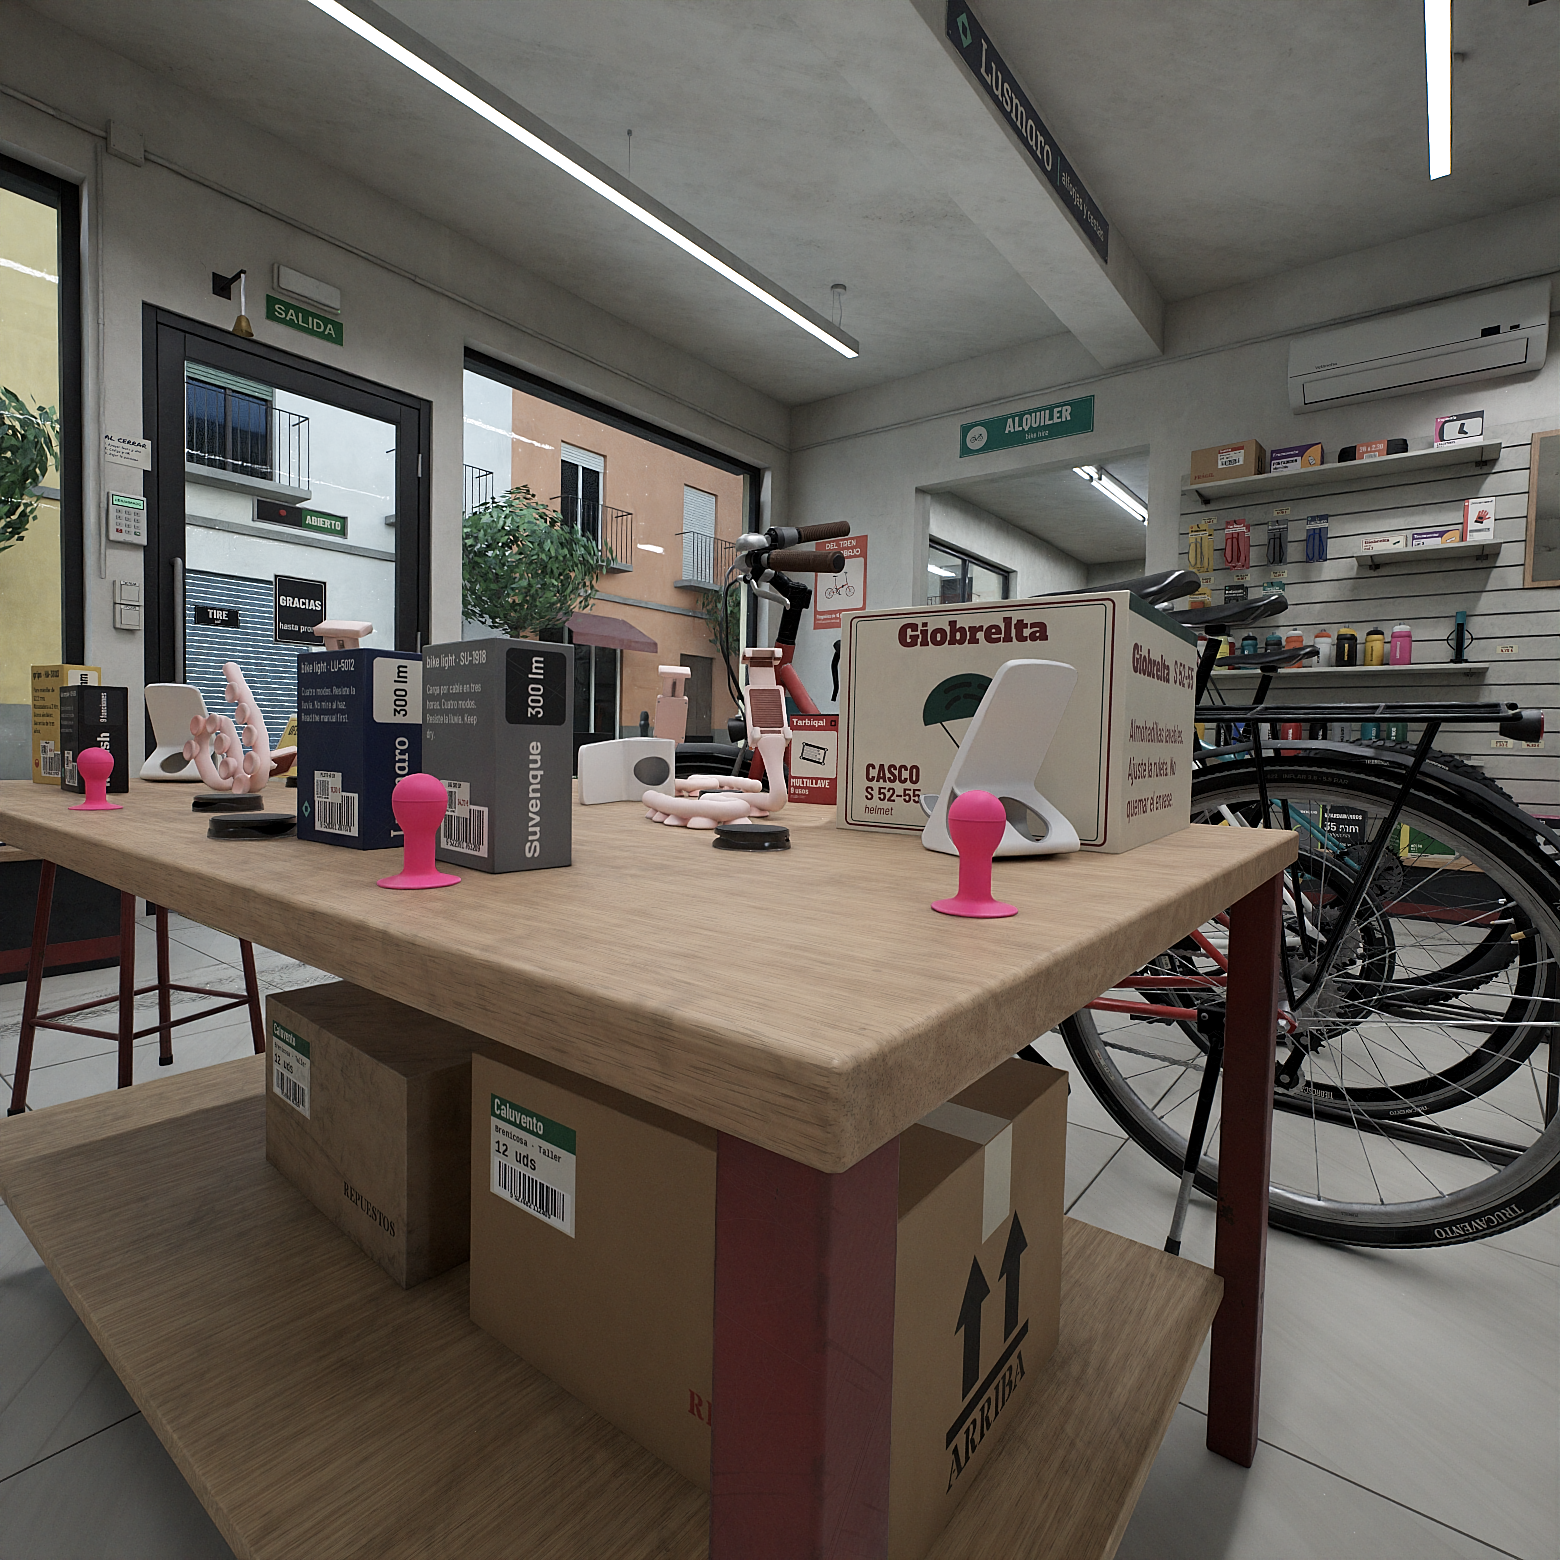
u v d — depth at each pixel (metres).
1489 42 2.764
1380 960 1.888
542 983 0.278
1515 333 3.444
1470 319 3.527
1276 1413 0.903
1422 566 3.792
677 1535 0.555
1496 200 3.549
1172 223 3.755
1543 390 3.550
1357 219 3.697
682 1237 0.595
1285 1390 0.936
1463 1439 0.874
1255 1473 0.826
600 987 0.265
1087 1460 0.621
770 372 5.374
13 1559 0.713
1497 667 3.642
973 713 0.680
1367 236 3.817
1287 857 0.779
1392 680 3.866
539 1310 0.693
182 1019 1.531
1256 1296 0.823
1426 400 3.788
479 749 0.477
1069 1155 1.461
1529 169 3.357
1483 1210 1.089
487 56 2.915
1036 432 4.873
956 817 0.392
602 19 2.753
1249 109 3.076
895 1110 0.228
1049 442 4.831
